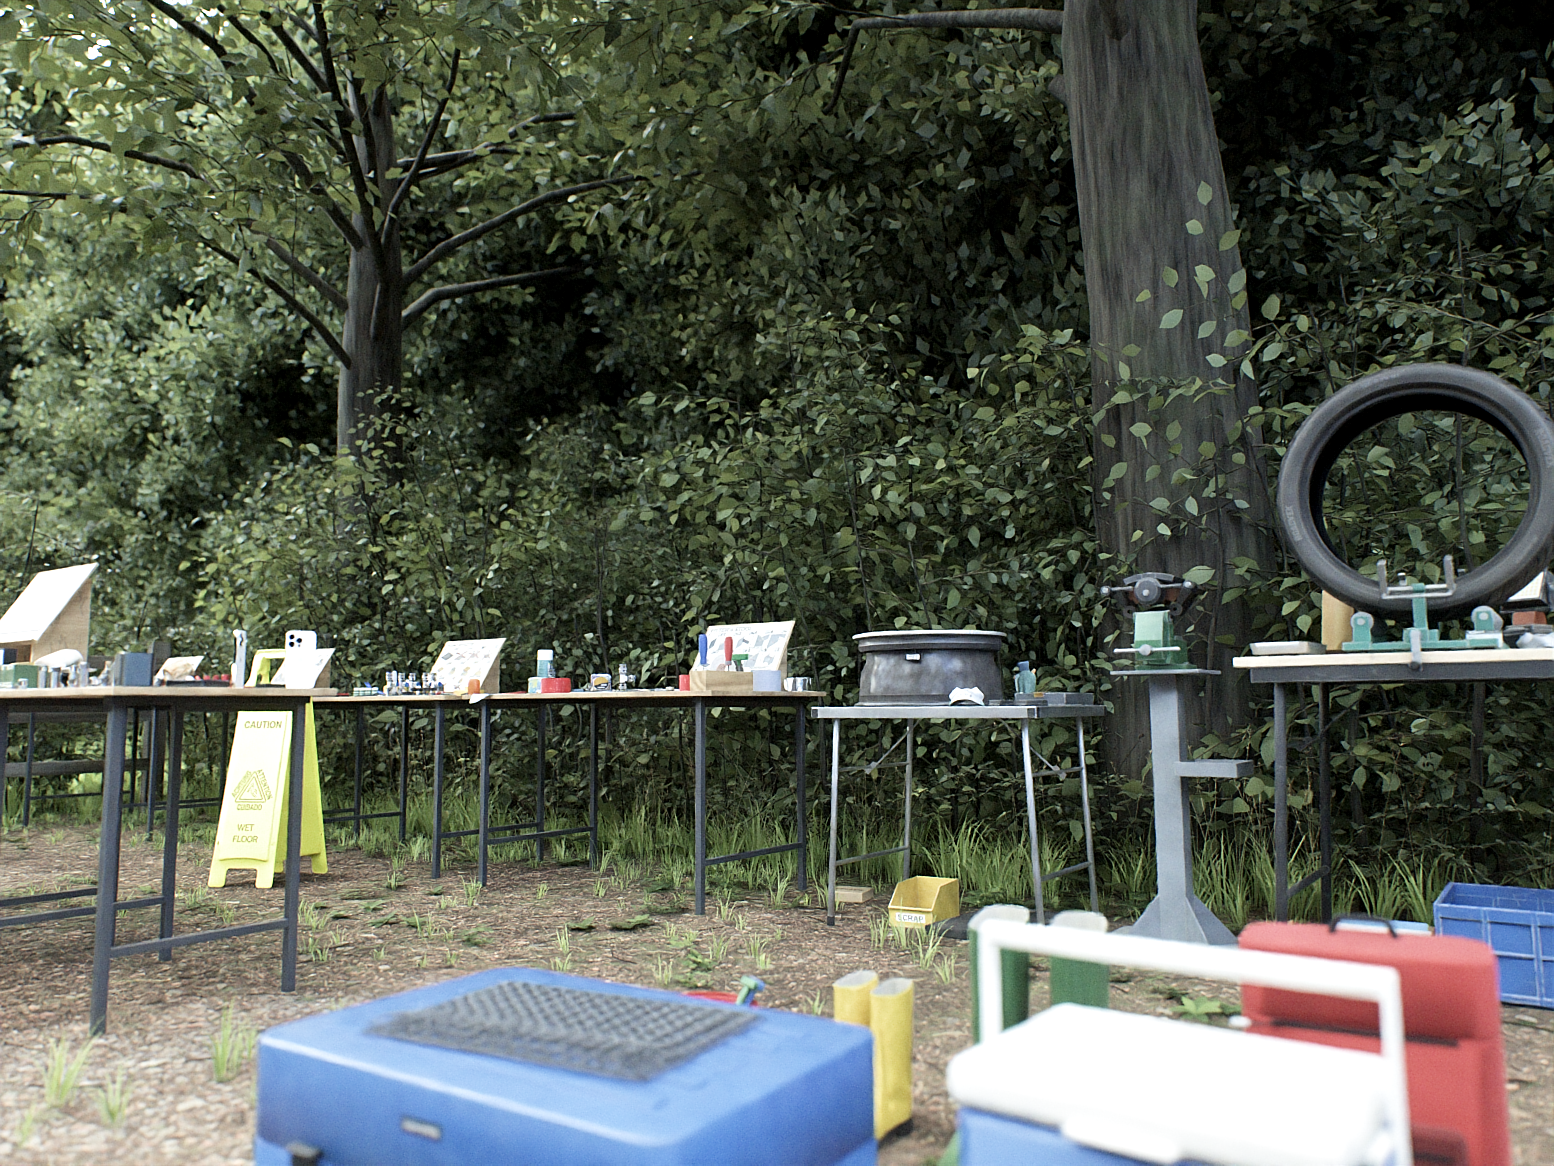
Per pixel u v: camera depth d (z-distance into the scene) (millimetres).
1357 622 2802
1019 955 1767
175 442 14474
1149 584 3223
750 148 7700
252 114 11886
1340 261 5991
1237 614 4161
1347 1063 1085
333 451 13210
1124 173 4399
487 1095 1220
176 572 14128
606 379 11872
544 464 11202
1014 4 6844
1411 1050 1350
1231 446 4096
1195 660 4159
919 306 7248
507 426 12298
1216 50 7305
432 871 4706
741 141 7693
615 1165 1107
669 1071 1283
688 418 9898
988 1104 1081
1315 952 1410
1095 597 4459
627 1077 1268
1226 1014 2552
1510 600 3028
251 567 8377
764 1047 1374
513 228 11058
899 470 6126
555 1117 1158
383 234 8619
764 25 9280
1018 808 4604
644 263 10301
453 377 12559
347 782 6638
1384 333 6750
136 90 6732
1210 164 4395
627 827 5293
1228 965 1071
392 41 6620
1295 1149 912
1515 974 2614
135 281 14338
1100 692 4479
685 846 4994
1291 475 2949
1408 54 6501
